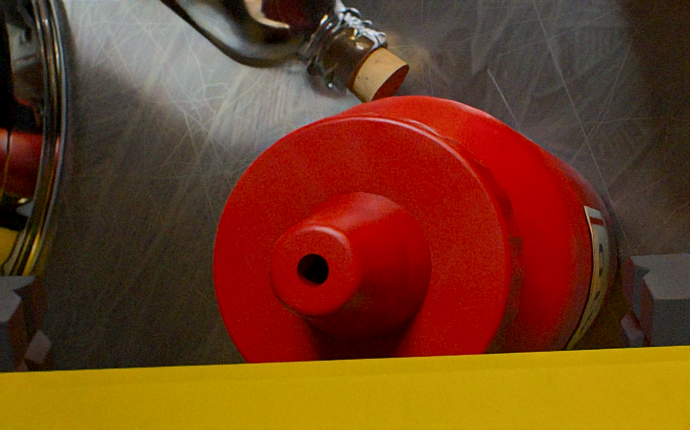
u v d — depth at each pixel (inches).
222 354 13.56
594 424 4.06
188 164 13.59
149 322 13.65
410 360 4.52
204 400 4.13
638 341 6.51
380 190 7.16
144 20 13.64
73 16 13.74
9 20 13.32
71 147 13.75
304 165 7.22
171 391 4.18
